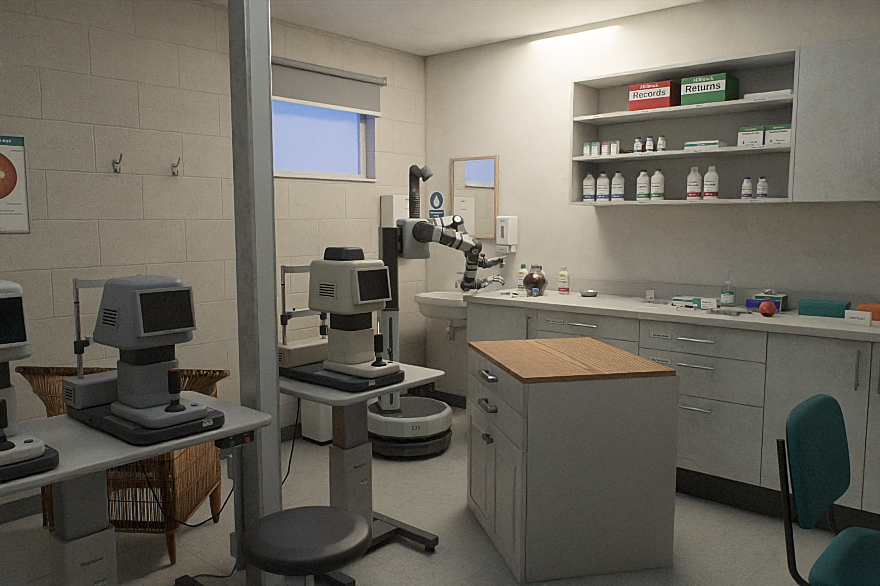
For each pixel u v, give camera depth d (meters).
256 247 2.376
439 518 3.215
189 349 3.807
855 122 3.076
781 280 3.607
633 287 4.121
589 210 4.286
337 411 2.775
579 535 2.668
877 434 2.873
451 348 5.099
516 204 4.630
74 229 3.317
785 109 3.523
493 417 2.923
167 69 3.605
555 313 3.825
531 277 4.156
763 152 3.535
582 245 4.337
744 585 2.627
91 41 3.316
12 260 3.128
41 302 3.230
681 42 3.840
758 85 3.596
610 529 2.695
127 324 1.969
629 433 2.670
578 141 4.036
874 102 3.024
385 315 3.990
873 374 2.865
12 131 3.093
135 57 3.478
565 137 4.353
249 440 2.150
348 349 2.635
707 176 3.566
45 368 2.621
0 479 1.654
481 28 4.288
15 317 1.713
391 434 3.949
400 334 5.047
